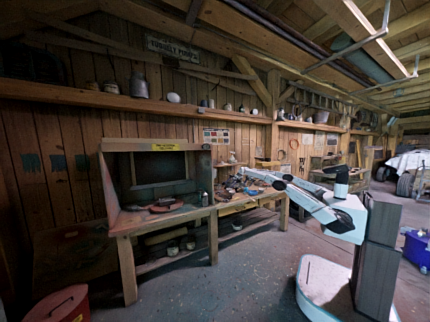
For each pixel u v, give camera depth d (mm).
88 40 1141
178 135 1583
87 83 1089
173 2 1019
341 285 929
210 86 1707
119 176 1234
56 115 1100
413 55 2068
